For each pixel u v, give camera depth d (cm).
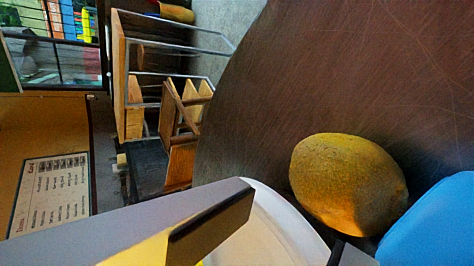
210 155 26.7
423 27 8.6
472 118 7.7
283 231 9.2
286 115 15.3
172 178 102.4
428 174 8.9
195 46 257.6
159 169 223.2
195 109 211.1
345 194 7.7
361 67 10.8
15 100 242.9
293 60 14.4
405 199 7.2
